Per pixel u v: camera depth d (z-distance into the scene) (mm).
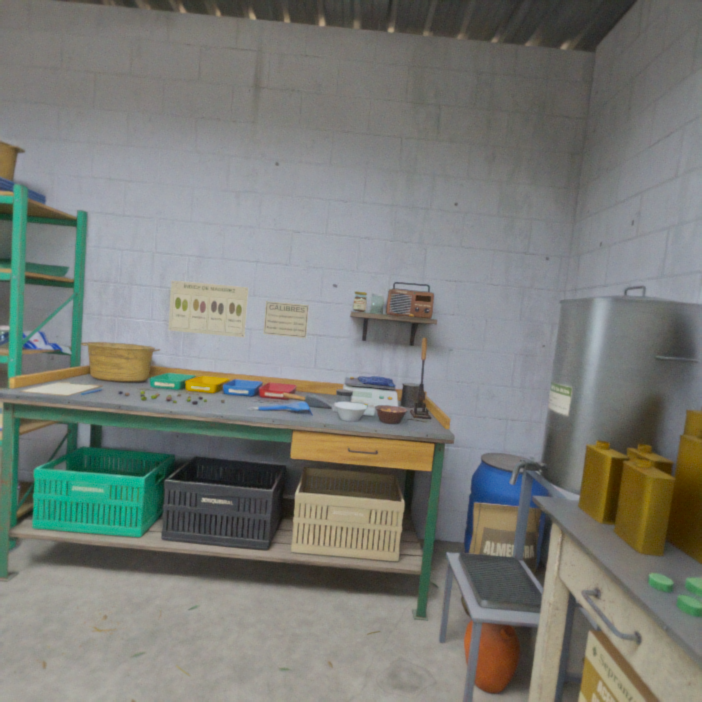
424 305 2392
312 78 2453
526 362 2572
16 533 1925
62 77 2456
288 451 2618
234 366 2579
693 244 1593
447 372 2578
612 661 1090
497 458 2389
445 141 2478
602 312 1367
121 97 2465
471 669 1397
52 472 1942
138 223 2517
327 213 2512
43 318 2561
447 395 2589
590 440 1384
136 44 2442
